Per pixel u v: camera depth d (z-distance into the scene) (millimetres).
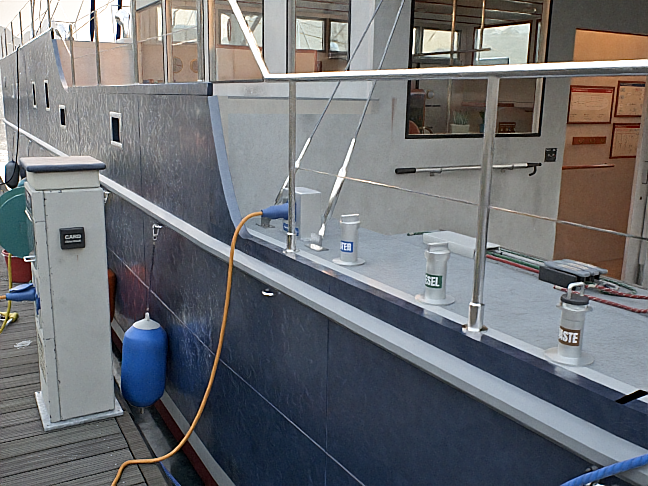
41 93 8558
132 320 4838
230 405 3104
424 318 1800
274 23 4319
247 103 3069
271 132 3159
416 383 1860
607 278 2234
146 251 4260
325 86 3803
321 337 2298
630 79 6101
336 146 3352
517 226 4112
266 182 3199
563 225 6055
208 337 3275
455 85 10155
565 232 6088
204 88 2992
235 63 5526
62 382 3027
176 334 3799
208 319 3248
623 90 6071
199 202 3206
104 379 3123
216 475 3361
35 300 3134
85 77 7517
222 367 3144
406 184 3620
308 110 3232
